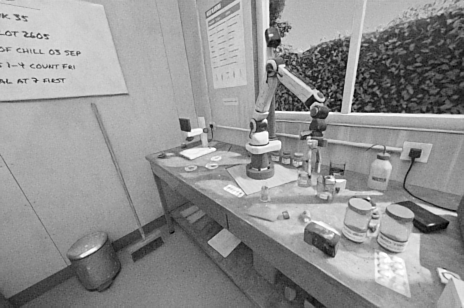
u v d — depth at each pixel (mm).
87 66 1235
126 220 1644
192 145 1697
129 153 1552
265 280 1051
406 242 459
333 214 639
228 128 1577
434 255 462
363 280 419
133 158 1583
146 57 1501
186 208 1794
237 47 1251
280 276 1049
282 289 996
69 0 1116
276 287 1008
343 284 416
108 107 1381
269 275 1017
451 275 401
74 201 1344
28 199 1170
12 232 1148
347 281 420
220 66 1436
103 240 1305
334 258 478
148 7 1442
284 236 563
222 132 1702
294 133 1135
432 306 361
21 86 1047
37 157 1162
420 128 727
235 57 1292
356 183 821
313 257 486
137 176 1638
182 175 1066
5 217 1114
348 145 924
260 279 1059
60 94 1168
